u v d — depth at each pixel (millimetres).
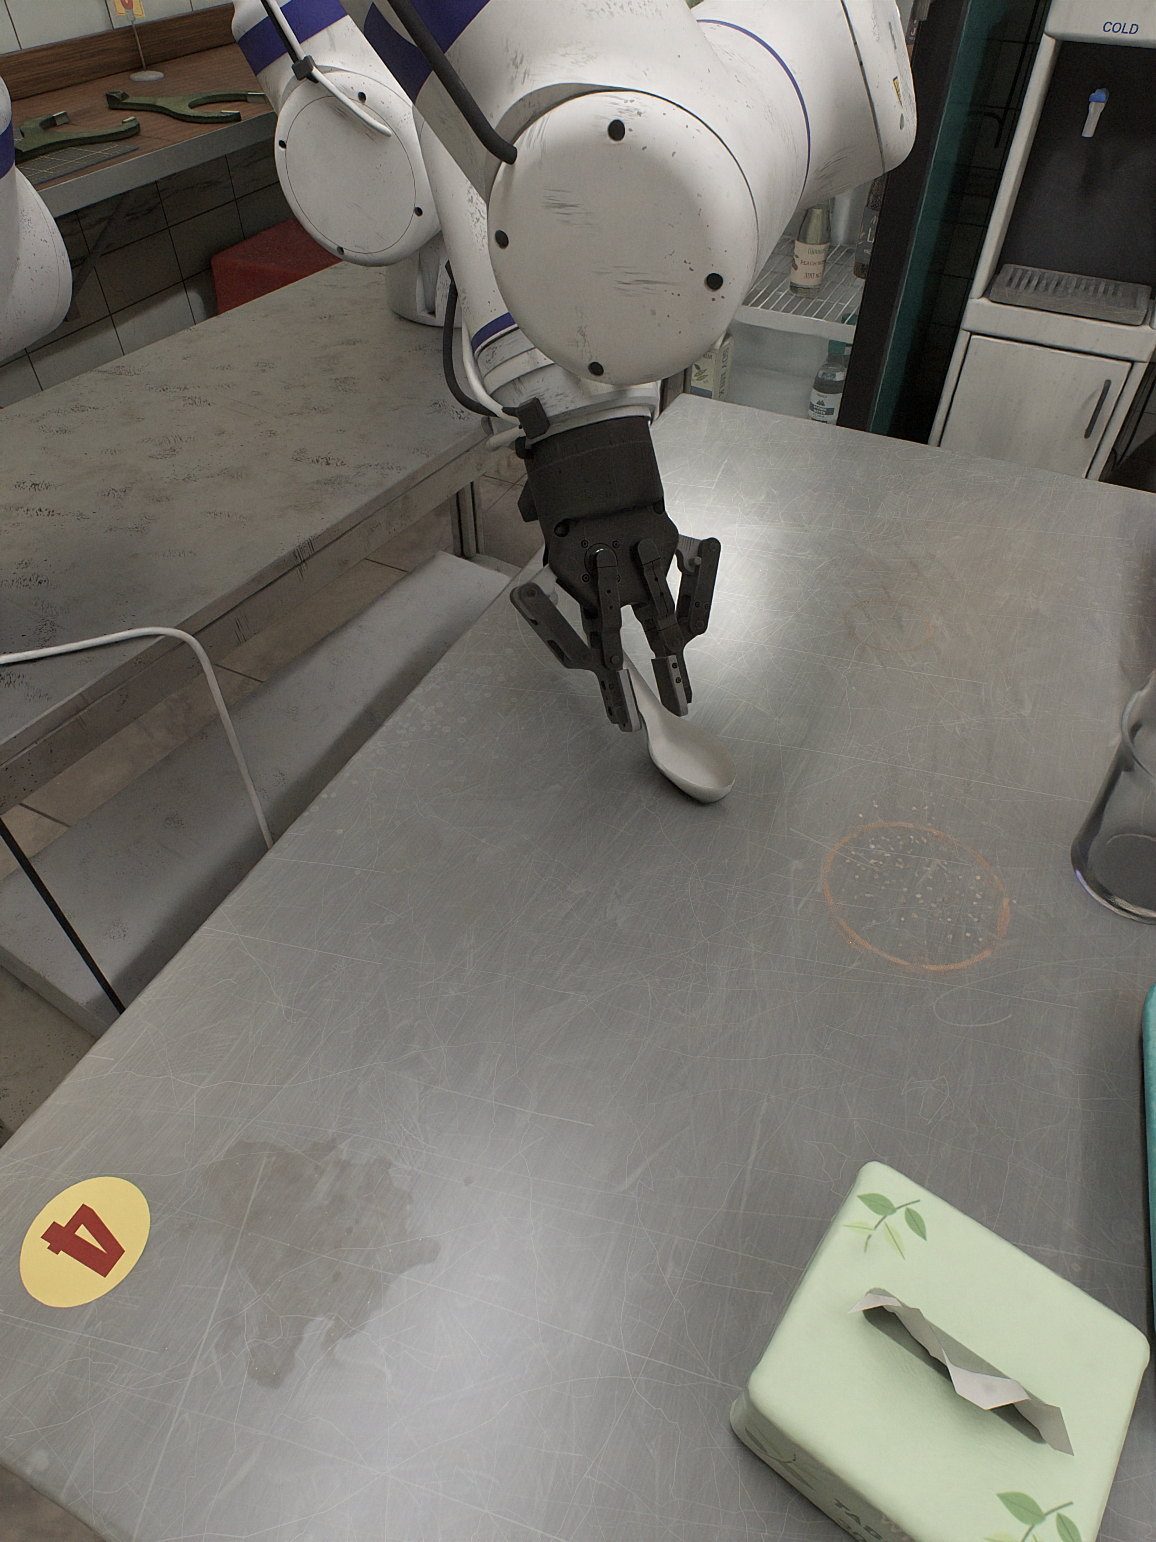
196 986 478
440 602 1475
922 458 848
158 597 755
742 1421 329
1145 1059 428
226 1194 409
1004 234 1718
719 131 325
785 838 547
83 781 1553
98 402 985
